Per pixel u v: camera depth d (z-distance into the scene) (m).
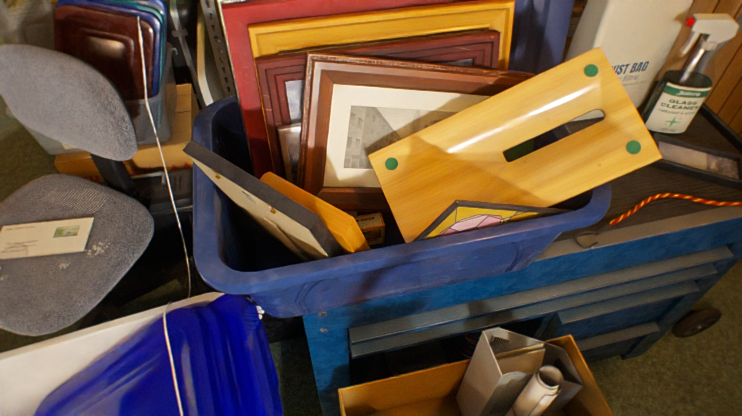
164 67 1.544
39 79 1.075
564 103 0.724
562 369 1.050
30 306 1.088
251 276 0.618
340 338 0.917
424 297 0.867
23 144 2.137
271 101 0.760
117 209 1.278
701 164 1.009
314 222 0.559
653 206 0.942
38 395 1.166
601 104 0.712
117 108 1.049
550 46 1.010
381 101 0.780
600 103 0.712
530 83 0.739
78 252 1.190
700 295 1.209
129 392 1.290
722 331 1.538
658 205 0.943
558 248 0.878
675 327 1.459
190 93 1.737
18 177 2.002
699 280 1.132
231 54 0.758
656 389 1.419
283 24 0.729
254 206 0.674
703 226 0.916
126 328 1.120
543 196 0.716
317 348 0.927
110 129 1.076
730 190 0.969
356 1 0.755
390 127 0.805
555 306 1.015
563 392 0.979
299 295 0.706
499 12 0.786
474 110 0.754
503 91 0.749
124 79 1.453
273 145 0.796
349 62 0.724
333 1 0.746
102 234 1.226
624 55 0.980
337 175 0.823
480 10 0.773
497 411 0.972
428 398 1.101
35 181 1.350
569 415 1.066
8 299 1.100
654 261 1.011
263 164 0.878
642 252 0.937
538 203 0.716
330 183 0.827
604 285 0.977
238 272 0.622
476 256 0.733
